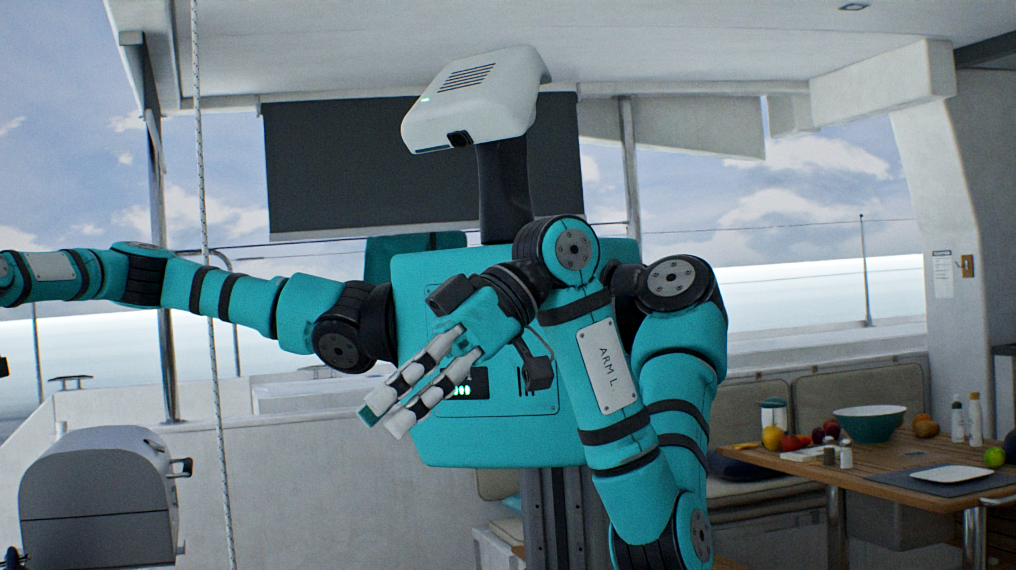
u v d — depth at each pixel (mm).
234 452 4252
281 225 4288
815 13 3515
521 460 1380
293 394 4531
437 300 1016
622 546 1105
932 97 4044
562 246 1047
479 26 3459
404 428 971
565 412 1364
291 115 4303
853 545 4319
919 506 2690
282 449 4300
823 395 4841
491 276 1037
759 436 4753
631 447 1071
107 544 2209
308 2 2984
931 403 5033
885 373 4930
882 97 4279
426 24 3375
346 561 4361
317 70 3930
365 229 4358
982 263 4618
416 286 1435
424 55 3836
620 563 1105
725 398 4718
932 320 4990
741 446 3728
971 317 4702
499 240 1434
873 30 3808
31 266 1353
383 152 4393
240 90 4161
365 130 4377
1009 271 4647
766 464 3491
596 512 1564
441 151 4453
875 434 3563
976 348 4680
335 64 3855
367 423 1016
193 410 5080
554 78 4476
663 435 1191
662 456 1100
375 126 4387
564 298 1055
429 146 1437
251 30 3234
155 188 4219
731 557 4177
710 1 3303
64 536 2186
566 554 1576
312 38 3422
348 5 3060
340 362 1509
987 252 4623
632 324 1371
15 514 4838
